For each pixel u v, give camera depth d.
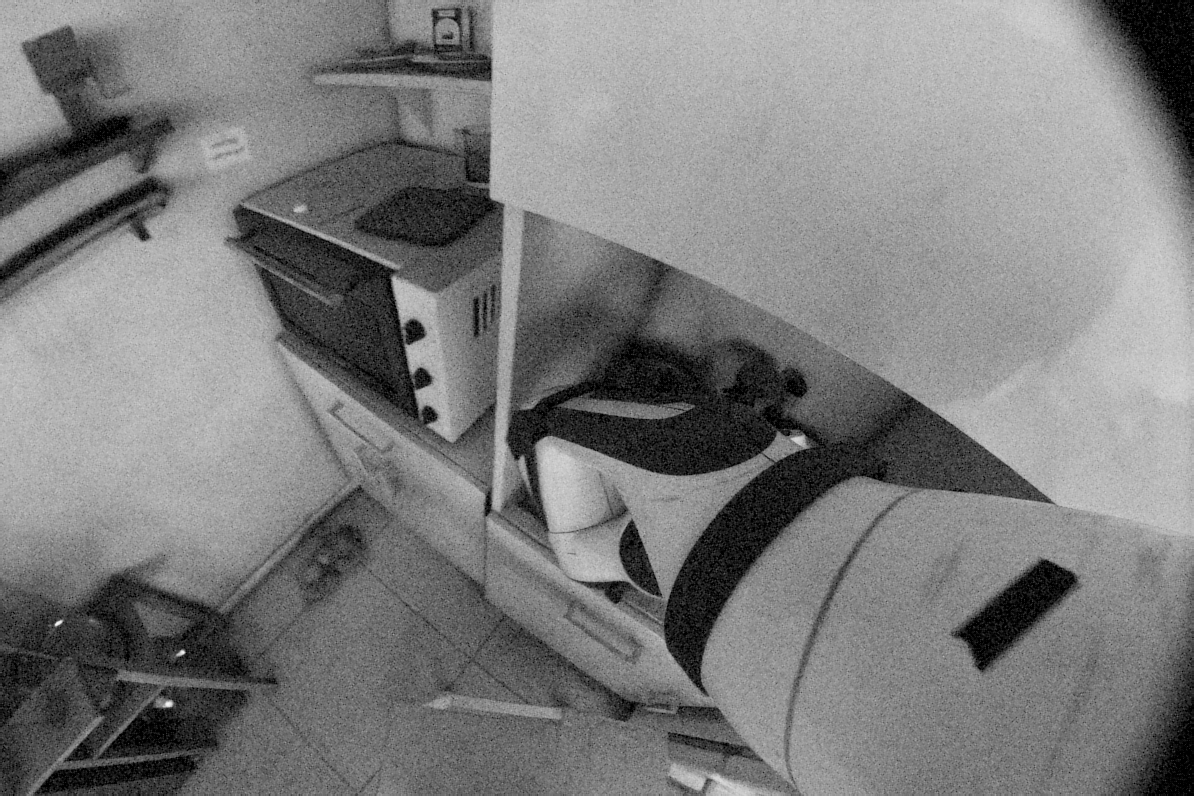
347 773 1.058
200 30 0.445
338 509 1.614
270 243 0.669
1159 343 0.053
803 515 0.105
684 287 0.735
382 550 1.517
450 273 0.508
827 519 0.098
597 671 1.058
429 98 0.789
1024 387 0.108
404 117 0.868
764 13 0.097
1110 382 0.075
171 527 0.968
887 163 0.106
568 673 1.262
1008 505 0.059
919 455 0.468
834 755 0.064
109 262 0.556
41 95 0.302
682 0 0.111
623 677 0.921
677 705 0.729
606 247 0.434
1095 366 0.079
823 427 0.710
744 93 0.124
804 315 0.171
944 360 0.132
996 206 0.084
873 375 0.575
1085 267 0.068
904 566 0.068
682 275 0.720
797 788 0.081
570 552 0.314
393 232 0.559
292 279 0.566
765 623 0.096
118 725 0.642
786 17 0.094
